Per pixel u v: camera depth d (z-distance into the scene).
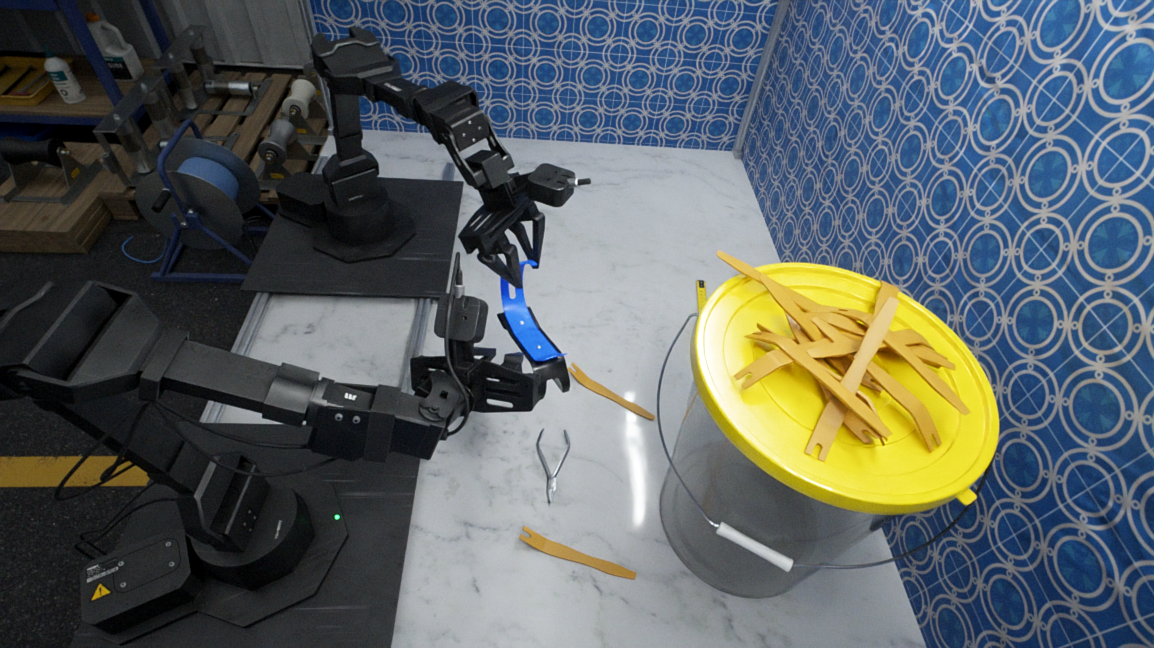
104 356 0.459
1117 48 0.564
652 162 1.545
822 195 1.142
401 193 1.321
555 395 1.031
